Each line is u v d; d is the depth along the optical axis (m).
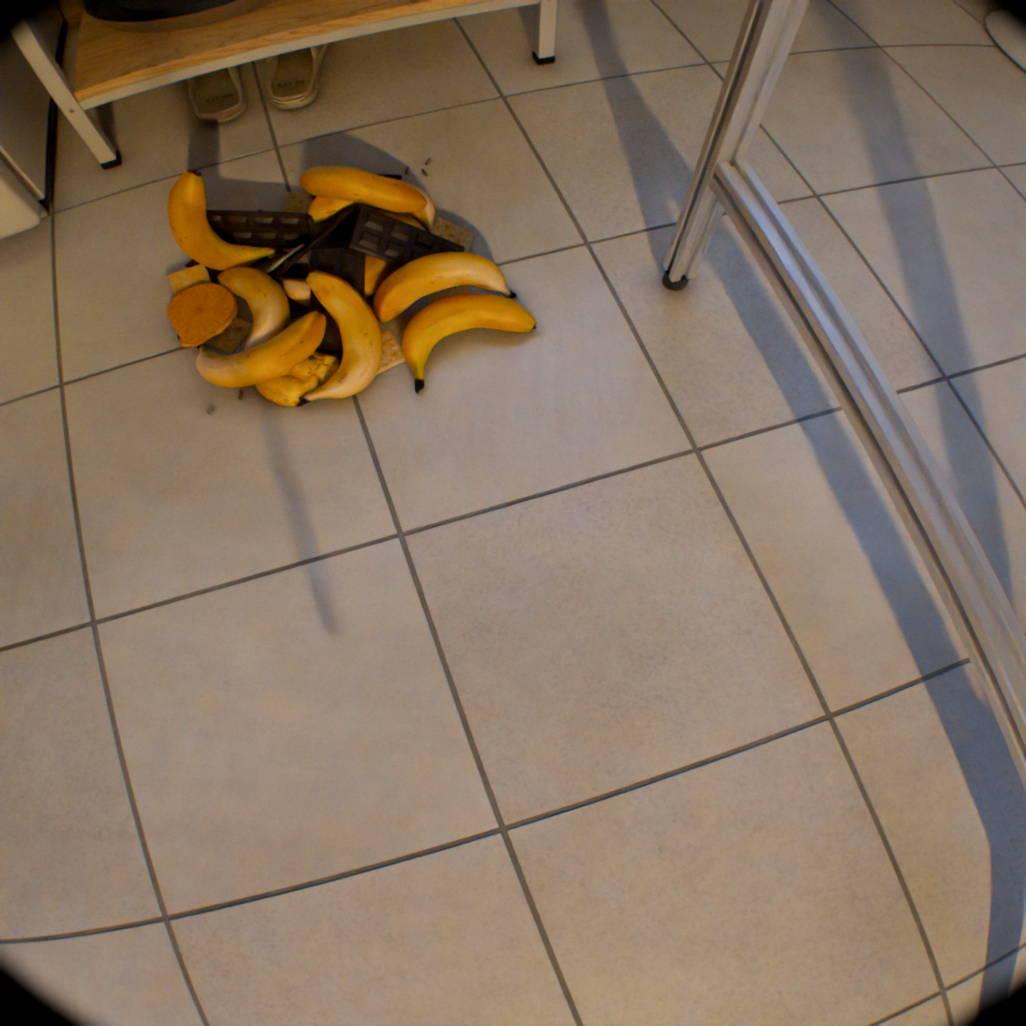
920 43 0.955
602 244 0.785
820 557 0.653
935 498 0.456
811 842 0.562
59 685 0.605
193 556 0.651
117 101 0.890
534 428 0.701
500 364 0.727
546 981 0.523
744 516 0.668
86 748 0.586
